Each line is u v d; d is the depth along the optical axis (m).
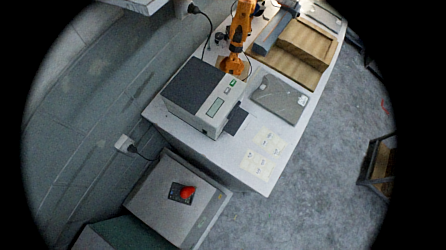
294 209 1.409
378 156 1.374
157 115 0.691
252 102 0.706
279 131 0.676
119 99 0.560
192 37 0.717
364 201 1.415
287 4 0.599
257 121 0.686
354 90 1.701
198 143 0.663
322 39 0.728
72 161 0.515
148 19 0.462
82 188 0.635
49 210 0.512
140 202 0.934
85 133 0.510
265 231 1.368
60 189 0.523
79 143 0.508
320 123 1.599
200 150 0.657
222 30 0.804
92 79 0.422
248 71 0.723
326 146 1.543
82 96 0.424
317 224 1.376
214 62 0.754
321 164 1.502
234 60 0.663
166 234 0.895
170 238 0.890
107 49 0.408
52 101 0.352
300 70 0.731
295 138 0.669
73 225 0.697
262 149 0.658
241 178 0.632
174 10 0.520
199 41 0.781
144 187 0.954
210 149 0.658
